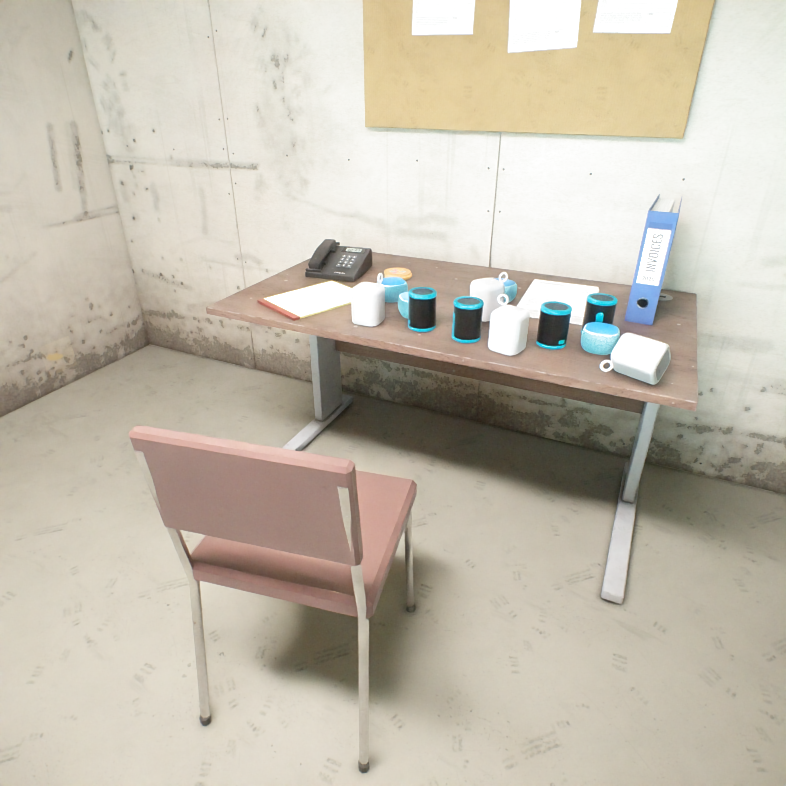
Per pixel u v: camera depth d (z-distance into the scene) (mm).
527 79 1839
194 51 2339
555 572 1773
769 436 2035
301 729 1345
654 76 1693
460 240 2209
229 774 1258
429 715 1375
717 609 1650
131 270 3068
